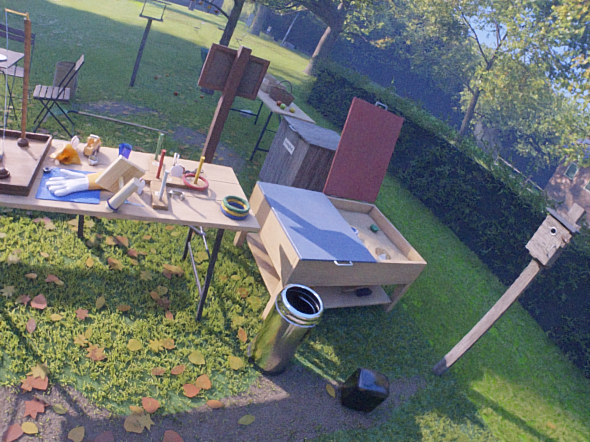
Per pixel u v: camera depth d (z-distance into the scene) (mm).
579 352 3310
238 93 2168
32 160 1229
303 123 3578
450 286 3647
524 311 3999
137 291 1899
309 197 2534
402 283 2532
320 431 1625
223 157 3986
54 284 1631
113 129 3389
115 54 6321
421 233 4615
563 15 11964
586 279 3308
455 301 3417
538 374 2856
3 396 1069
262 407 1625
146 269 2045
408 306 2964
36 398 1117
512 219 4420
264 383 1759
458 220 4992
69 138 2909
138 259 2111
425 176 5616
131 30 10110
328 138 3468
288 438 1524
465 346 2159
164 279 2049
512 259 4364
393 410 1919
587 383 3058
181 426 1357
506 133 36239
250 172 3947
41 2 9453
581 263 3458
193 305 1981
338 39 38040
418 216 5192
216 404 1522
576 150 12097
